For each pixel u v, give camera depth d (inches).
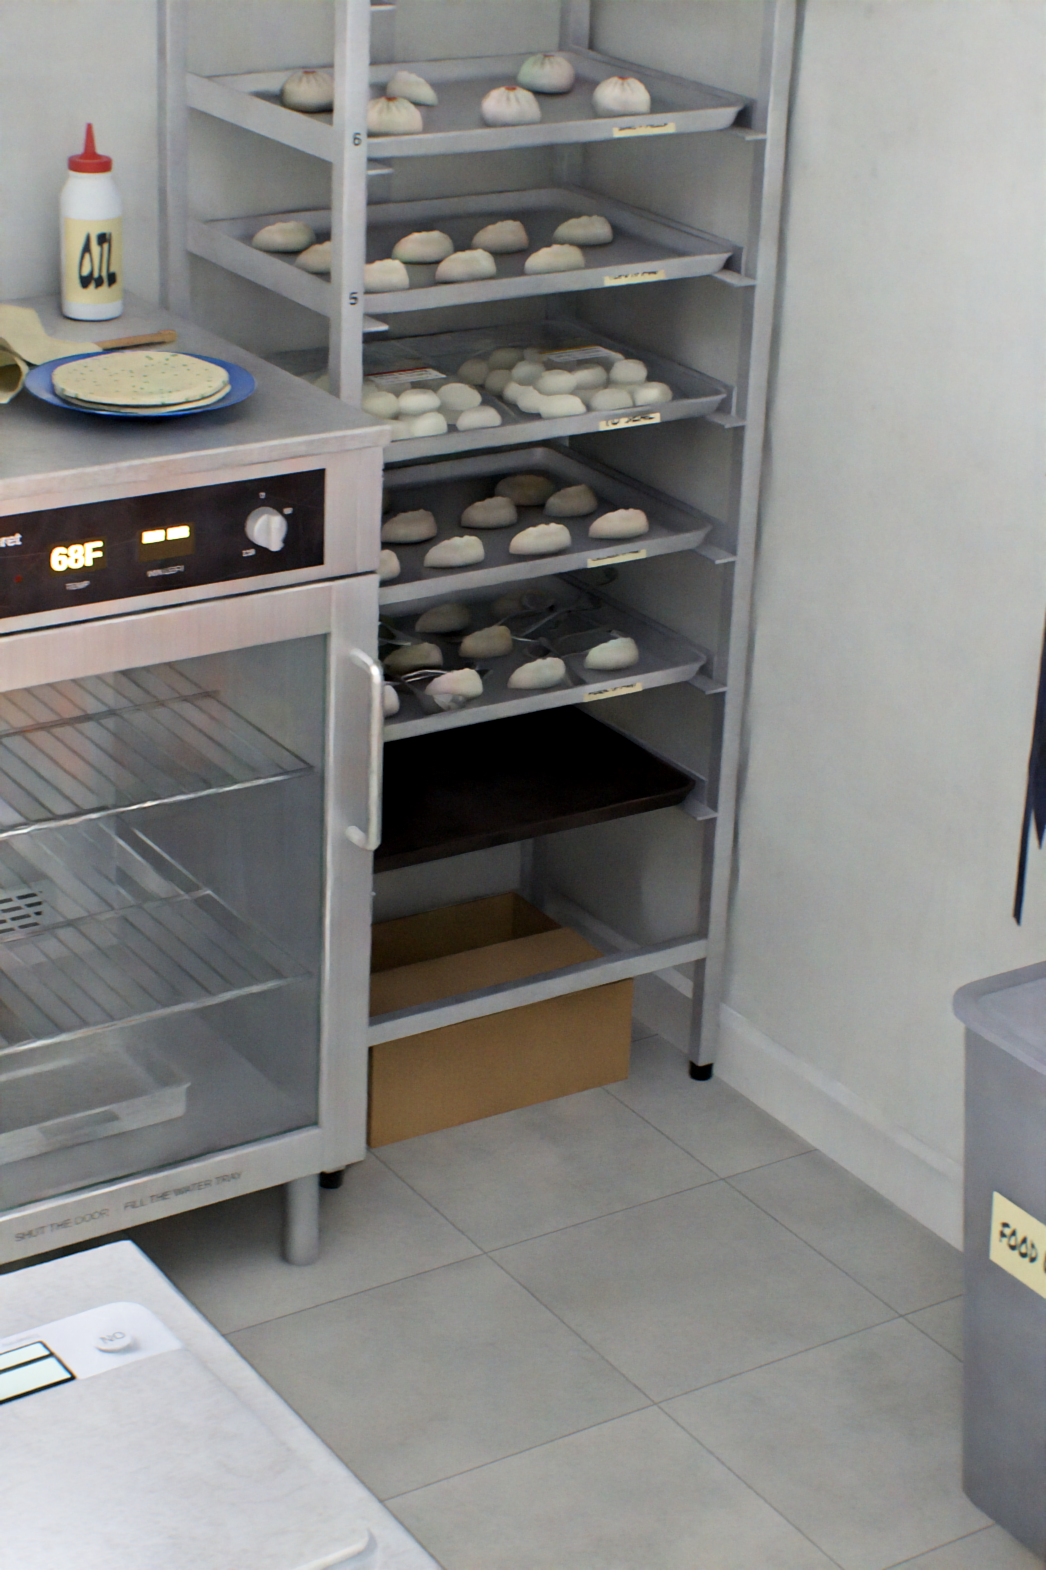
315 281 113.99
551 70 123.57
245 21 121.58
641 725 137.30
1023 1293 101.84
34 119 118.06
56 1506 49.43
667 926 138.56
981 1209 102.71
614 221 128.12
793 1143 131.16
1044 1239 100.05
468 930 140.89
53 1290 56.78
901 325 116.71
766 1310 118.95
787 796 128.76
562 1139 130.64
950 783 119.33
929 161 113.58
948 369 114.85
